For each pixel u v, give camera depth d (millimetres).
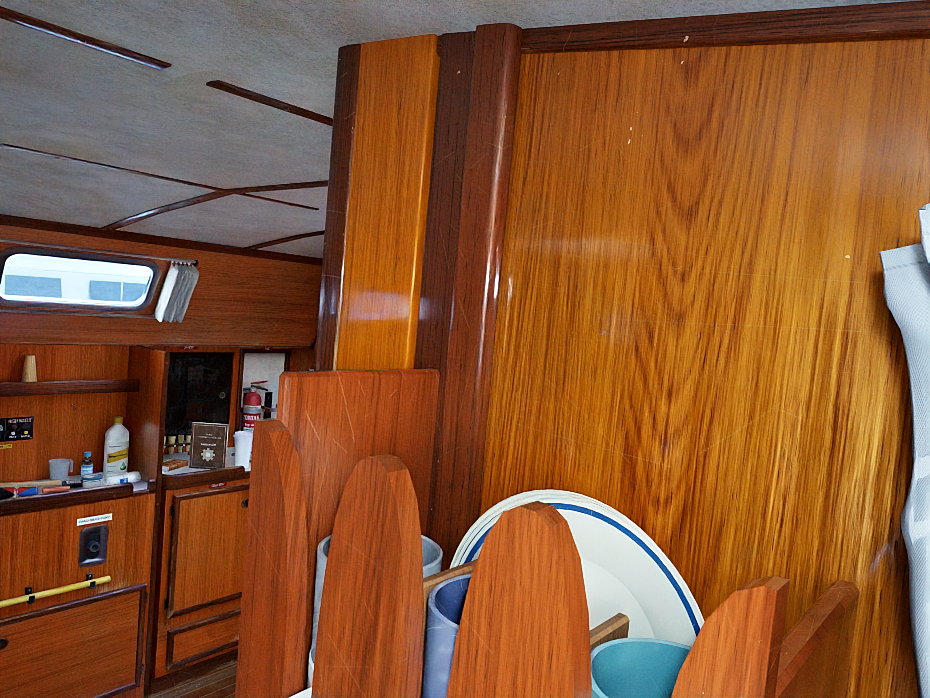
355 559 347
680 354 399
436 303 520
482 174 477
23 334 2426
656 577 384
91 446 2733
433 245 522
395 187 548
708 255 389
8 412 2497
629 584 401
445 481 498
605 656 320
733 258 379
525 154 475
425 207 535
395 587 328
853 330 340
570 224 450
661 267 408
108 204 2022
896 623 327
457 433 491
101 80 885
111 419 2780
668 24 400
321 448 438
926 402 232
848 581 340
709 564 387
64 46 763
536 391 467
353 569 348
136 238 2458
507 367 484
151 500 2609
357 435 460
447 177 513
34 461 2581
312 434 431
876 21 330
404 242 541
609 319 430
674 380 402
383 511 334
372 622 338
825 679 291
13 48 786
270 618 397
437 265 519
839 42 345
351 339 583
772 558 364
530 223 472
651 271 412
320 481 440
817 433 350
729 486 380
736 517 377
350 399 452
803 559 354
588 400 440
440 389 516
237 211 2103
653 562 384
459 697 300
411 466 504
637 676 330
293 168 1401
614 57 430
